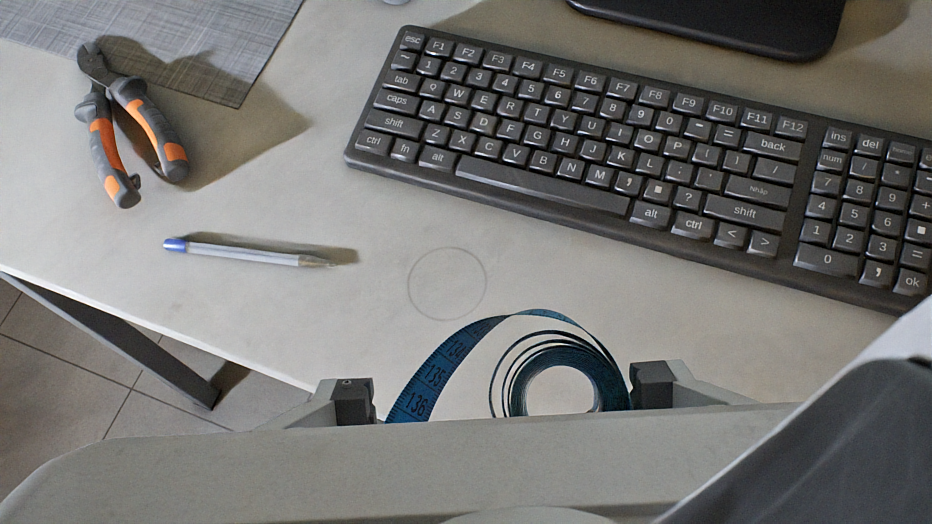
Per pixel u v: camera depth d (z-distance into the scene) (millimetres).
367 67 686
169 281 617
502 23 691
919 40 640
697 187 585
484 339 571
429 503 149
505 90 632
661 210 577
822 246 559
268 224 630
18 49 736
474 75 641
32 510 148
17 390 1412
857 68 635
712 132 603
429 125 628
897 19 651
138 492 159
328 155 651
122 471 167
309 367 576
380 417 569
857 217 558
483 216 613
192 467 167
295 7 722
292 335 588
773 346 548
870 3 660
